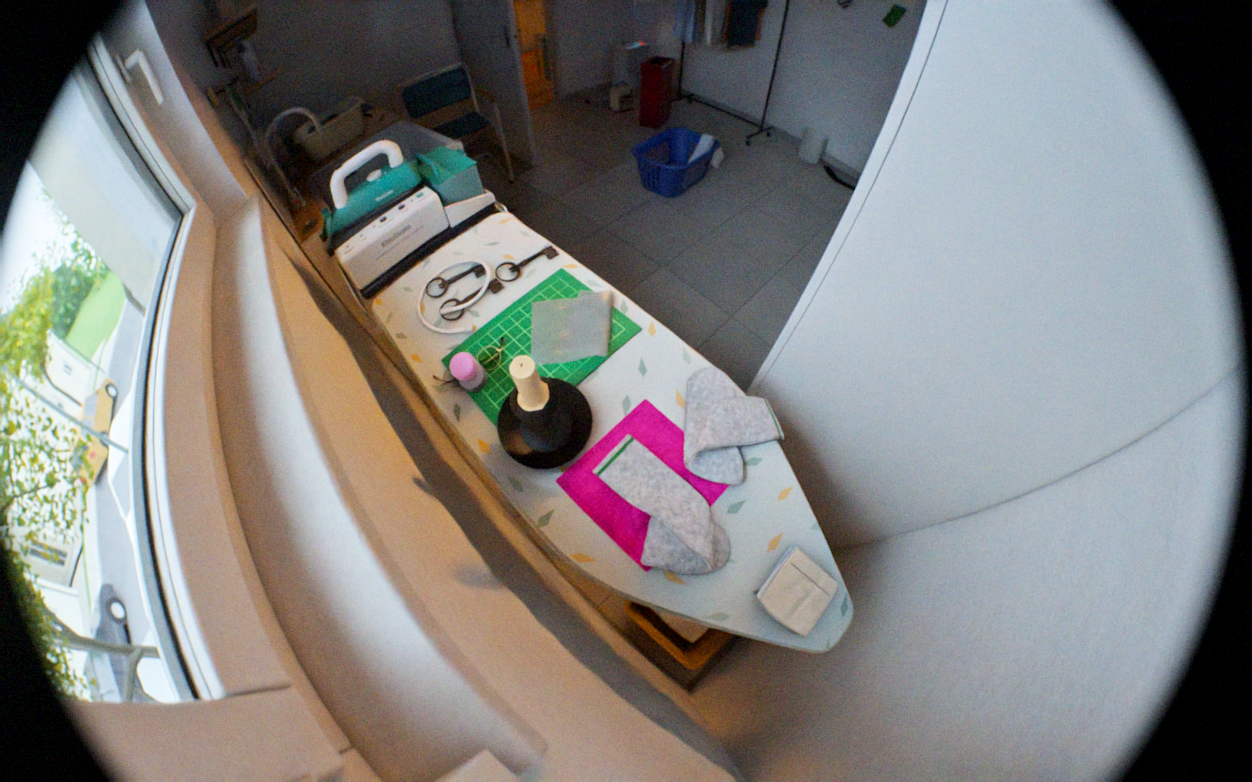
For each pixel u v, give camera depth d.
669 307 1.804
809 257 1.983
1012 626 0.246
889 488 0.680
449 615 0.294
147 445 0.140
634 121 2.740
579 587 1.275
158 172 0.228
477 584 0.435
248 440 0.249
